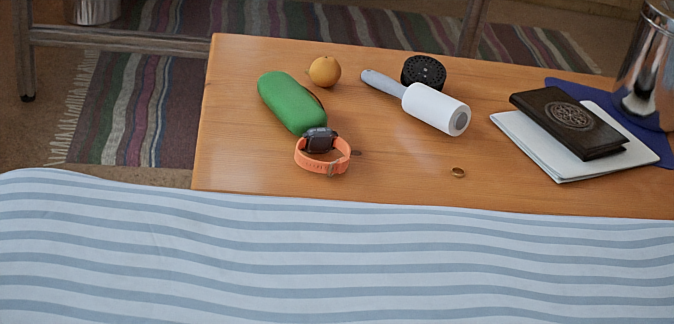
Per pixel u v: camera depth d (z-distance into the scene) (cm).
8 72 196.7
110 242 65.5
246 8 254.4
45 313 57.2
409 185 99.3
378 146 106.1
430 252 71.7
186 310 60.5
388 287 66.8
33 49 180.1
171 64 213.2
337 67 115.6
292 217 73.0
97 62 208.5
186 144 181.1
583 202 102.7
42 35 174.6
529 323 65.4
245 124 105.3
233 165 96.7
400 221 75.3
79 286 60.4
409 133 110.4
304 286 65.3
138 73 206.1
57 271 61.3
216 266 65.5
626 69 123.7
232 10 251.3
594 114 118.4
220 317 60.5
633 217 101.7
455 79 127.9
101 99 191.9
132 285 61.7
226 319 60.4
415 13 275.8
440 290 67.5
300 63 123.4
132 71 206.6
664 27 113.8
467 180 102.6
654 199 106.6
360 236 72.1
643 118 122.7
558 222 80.1
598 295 70.2
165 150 177.7
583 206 101.9
